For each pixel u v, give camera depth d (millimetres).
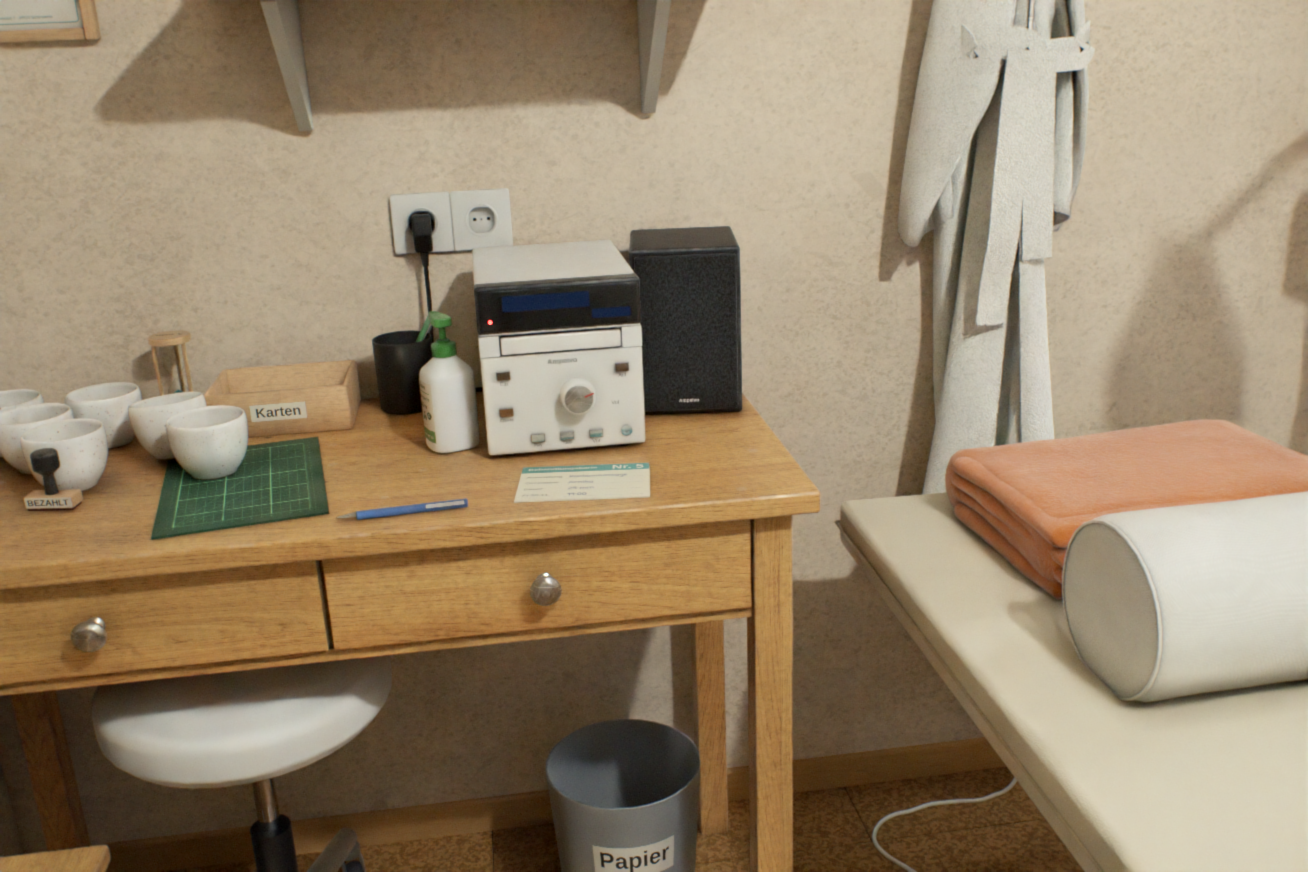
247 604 1266
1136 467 1449
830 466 1859
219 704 1384
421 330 1632
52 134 1550
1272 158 1805
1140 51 1724
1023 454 1512
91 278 1613
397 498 1324
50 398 1654
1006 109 1542
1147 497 1362
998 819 1943
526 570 1301
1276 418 1948
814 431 1836
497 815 1960
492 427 1414
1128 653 1111
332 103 1588
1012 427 1699
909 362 1824
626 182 1676
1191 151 1783
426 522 1255
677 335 1525
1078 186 1775
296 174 1609
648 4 1505
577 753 1777
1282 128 1793
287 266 1645
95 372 1652
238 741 1335
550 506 1284
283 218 1624
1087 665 1194
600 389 1419
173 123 1567
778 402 1813
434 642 1323
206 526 1260
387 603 1289
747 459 1398
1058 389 1874
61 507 1327
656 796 1814
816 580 1918
